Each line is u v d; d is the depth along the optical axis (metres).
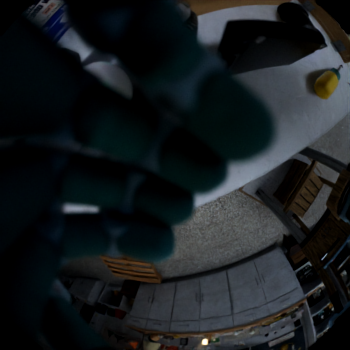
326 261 0.205
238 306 0.772
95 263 1.788
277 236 1.189
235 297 0.890
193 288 1.251
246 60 0.068
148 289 1.485
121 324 1.234
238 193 1.083
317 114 0.093
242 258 1.336
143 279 1.528
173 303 1.200
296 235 0.449
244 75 0.099
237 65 0.076
